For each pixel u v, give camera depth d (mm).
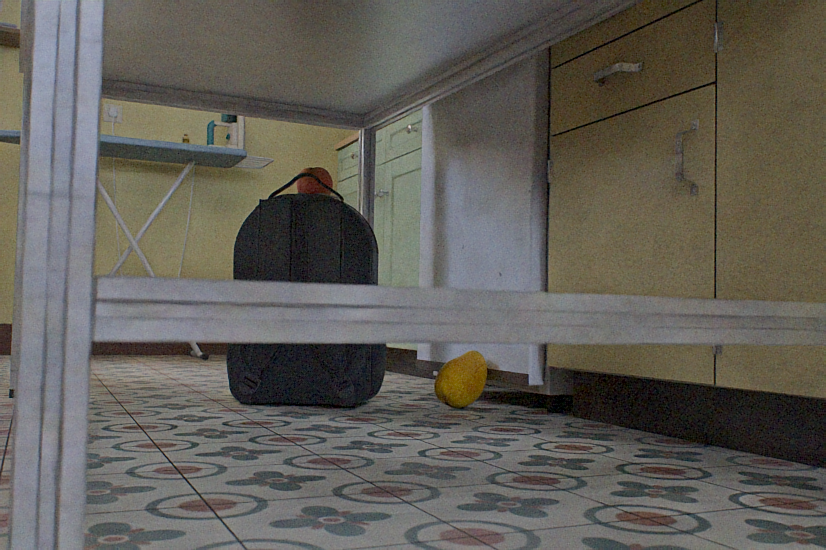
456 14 1434
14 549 424
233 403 1781
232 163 3595
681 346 1307
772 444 1218
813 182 1096
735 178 1219
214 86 1928
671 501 908
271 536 731
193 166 3706
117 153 3423
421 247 2182
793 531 789
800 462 1173
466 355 1808
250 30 1539
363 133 2172
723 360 1226
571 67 1612
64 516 434
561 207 1624
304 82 1878
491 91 1873
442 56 1668
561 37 1434
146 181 3619
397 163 2734
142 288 456
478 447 1255
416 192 2602
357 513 822
